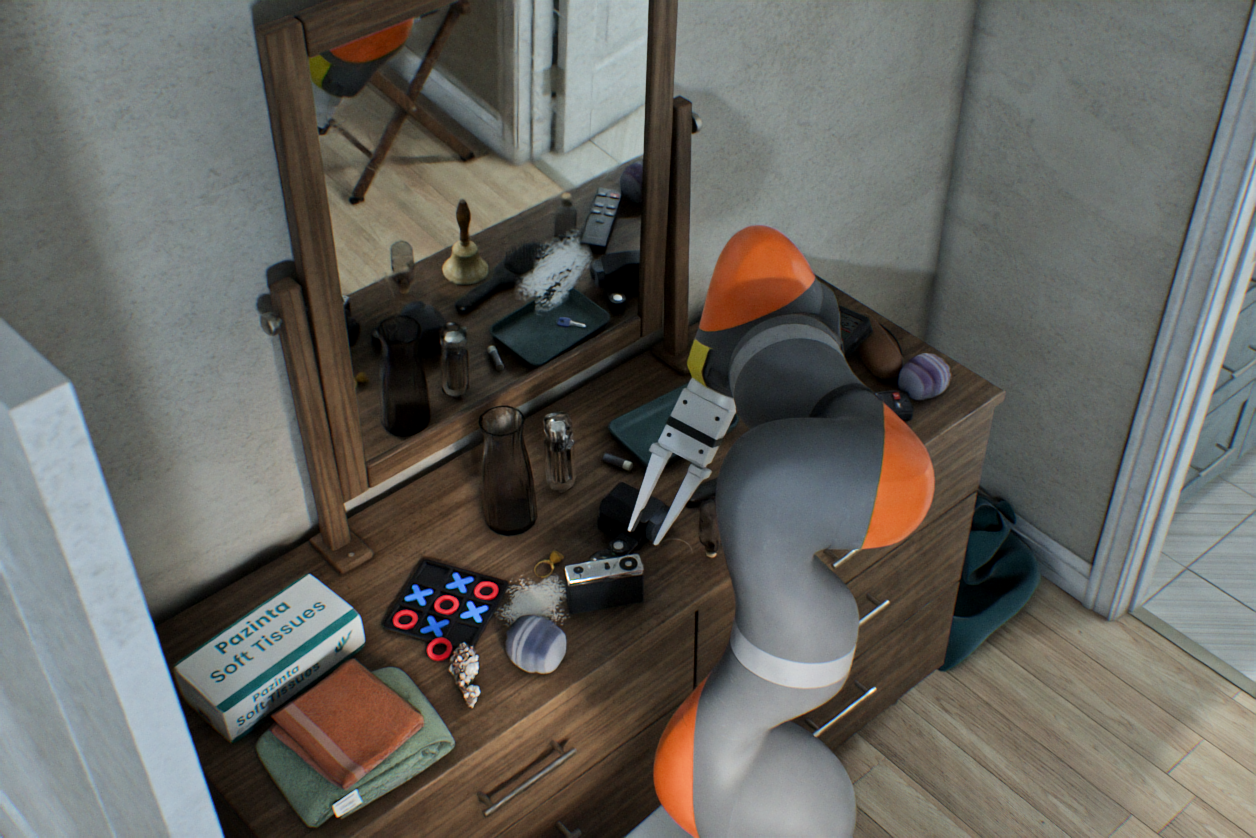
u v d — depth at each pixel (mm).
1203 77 2548
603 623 2207
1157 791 2998
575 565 2196
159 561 2184
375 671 2098
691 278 2685
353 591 2258
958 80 2932
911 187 3016
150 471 2088
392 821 2012
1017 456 3317
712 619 2319
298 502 2312
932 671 3045
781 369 1686
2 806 1806
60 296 1854
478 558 2304
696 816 1749
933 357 2553
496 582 2264
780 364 1690
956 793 2998
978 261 3139
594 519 2363
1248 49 2444
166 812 1051
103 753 1104
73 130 1755
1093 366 3027
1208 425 3263
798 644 1613
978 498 3372
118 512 2088
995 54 2861
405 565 2296
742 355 1739
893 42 2728
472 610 2221
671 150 2363
